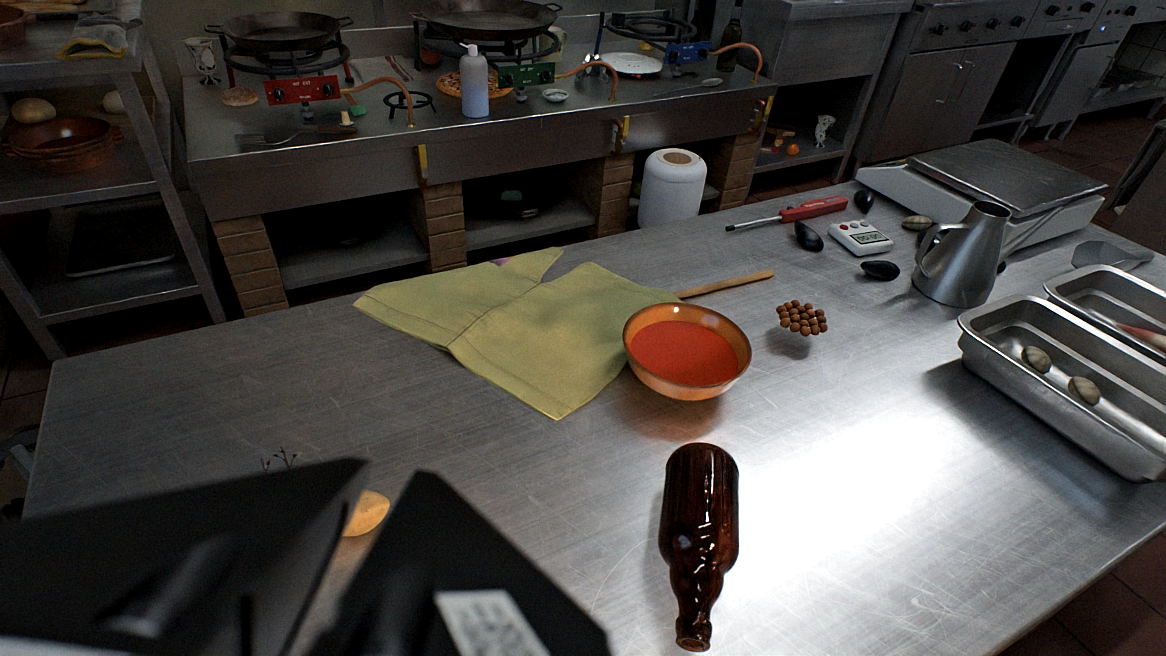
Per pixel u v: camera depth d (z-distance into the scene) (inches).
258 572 2.72
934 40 108.22
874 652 19.51
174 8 81.47
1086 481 25.39
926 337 32.36
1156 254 40.68
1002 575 21.85
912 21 106.20
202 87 83.15
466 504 4.06
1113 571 60.60
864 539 22.68
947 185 41.26
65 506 21.97
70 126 71.08
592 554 21.61
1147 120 169.58
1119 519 24.01
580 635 2.76
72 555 2.55
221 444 24.46
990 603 21.01
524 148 84.48
